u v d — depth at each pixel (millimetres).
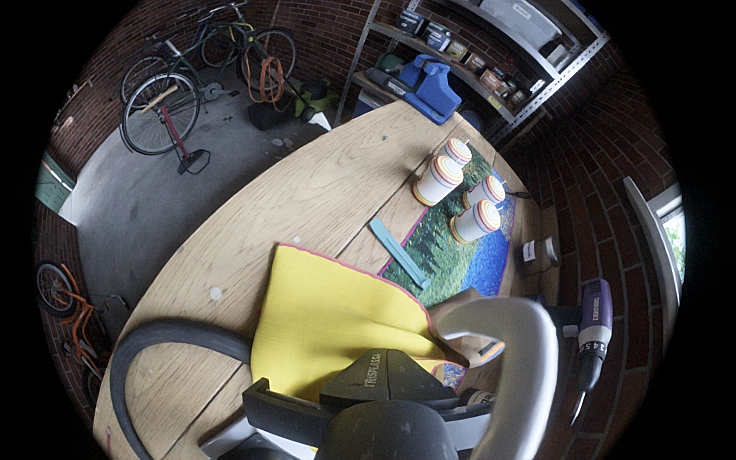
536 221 442
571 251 304
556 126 605
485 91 595
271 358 138
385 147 307
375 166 285
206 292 166
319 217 233
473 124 803
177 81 1050
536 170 668
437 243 274
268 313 158
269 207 218
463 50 611
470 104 957
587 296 149
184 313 150
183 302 153
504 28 276
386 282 203
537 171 655
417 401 68
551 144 609
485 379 229
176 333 121
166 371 116
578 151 379
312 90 1240
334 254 224
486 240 311
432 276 253
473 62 626
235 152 1141
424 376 101
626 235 127
